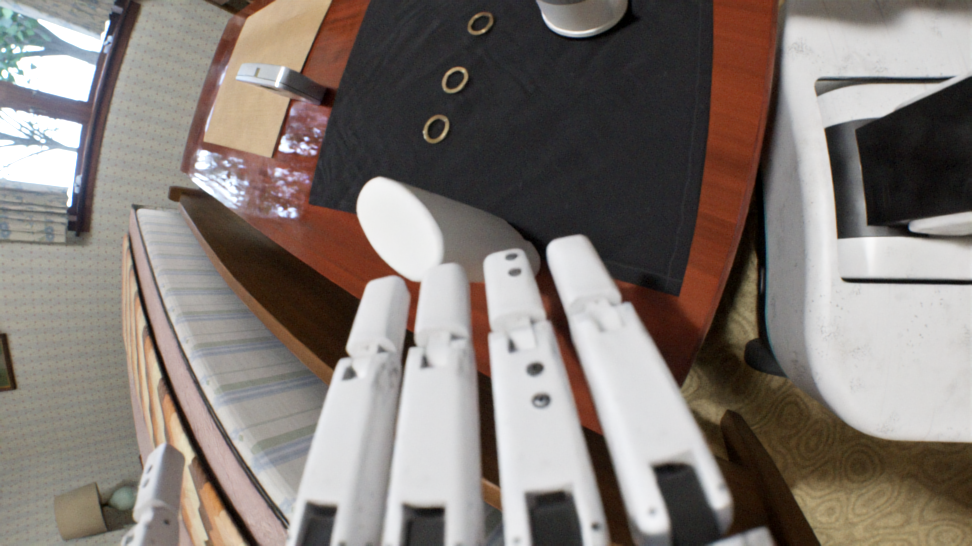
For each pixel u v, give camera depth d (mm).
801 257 239
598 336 68
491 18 217
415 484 50
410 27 265
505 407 60
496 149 219
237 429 242
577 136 191
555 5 161
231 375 303
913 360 155
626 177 177
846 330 194
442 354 78
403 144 260
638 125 173
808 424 437
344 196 295
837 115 203
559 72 196
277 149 374
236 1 1471
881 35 157
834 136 209
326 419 66
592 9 158
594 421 183
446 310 88
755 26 131
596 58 184
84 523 879
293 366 373
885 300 174
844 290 196
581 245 97
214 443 246
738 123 144
